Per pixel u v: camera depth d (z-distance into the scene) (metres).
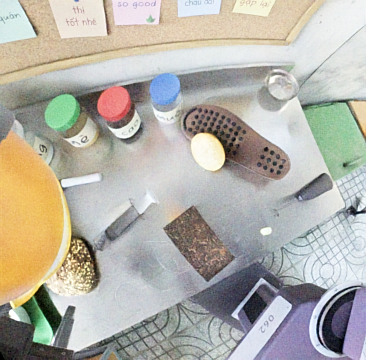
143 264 0.167
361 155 1.031
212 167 0.334
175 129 0.304
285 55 0.502
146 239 0.192
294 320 0.166
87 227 0.102
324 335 0.177
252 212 0.386
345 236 1.465
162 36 0.184
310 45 0.512
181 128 0.315
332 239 1.375
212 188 0.337
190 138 0.311
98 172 0.147
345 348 0.172
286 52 0.490
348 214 1.566
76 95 0.102
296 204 0.473
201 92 0.369
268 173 0.378
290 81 0.561
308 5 0.331
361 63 0.802
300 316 0.173
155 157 0.255
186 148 0.316
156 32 0.168
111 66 0.144
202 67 0.343
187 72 0.309
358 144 1.044
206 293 0.514
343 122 1.020
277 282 0.776
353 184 1.719
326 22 0.434
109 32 0.097
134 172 0.211
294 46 0.480
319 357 0.153
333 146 0.919
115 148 0.186
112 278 0.107
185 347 0.378
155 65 0.231
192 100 0.348
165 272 0.194
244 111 0.449
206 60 0.331
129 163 0.206
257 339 0.143
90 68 0.107
